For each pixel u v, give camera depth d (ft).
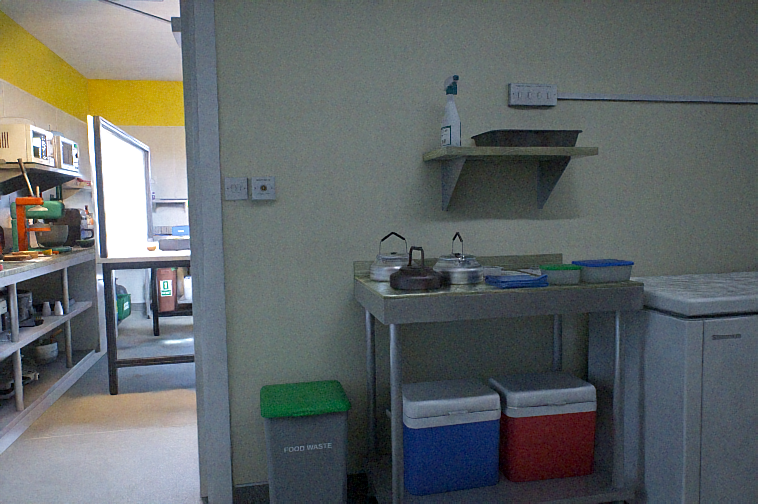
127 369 14.470
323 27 7.393
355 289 7.591
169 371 14.217
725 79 8.649
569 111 8.166
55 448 9.684
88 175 21.807
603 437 7.764
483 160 7.801
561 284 6.510
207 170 7.167
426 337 7.951
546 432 6.997
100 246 12.160
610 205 8.395
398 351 6.141
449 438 6.734
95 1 14.079
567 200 8.250
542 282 6.349
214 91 7.123
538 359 8.320
